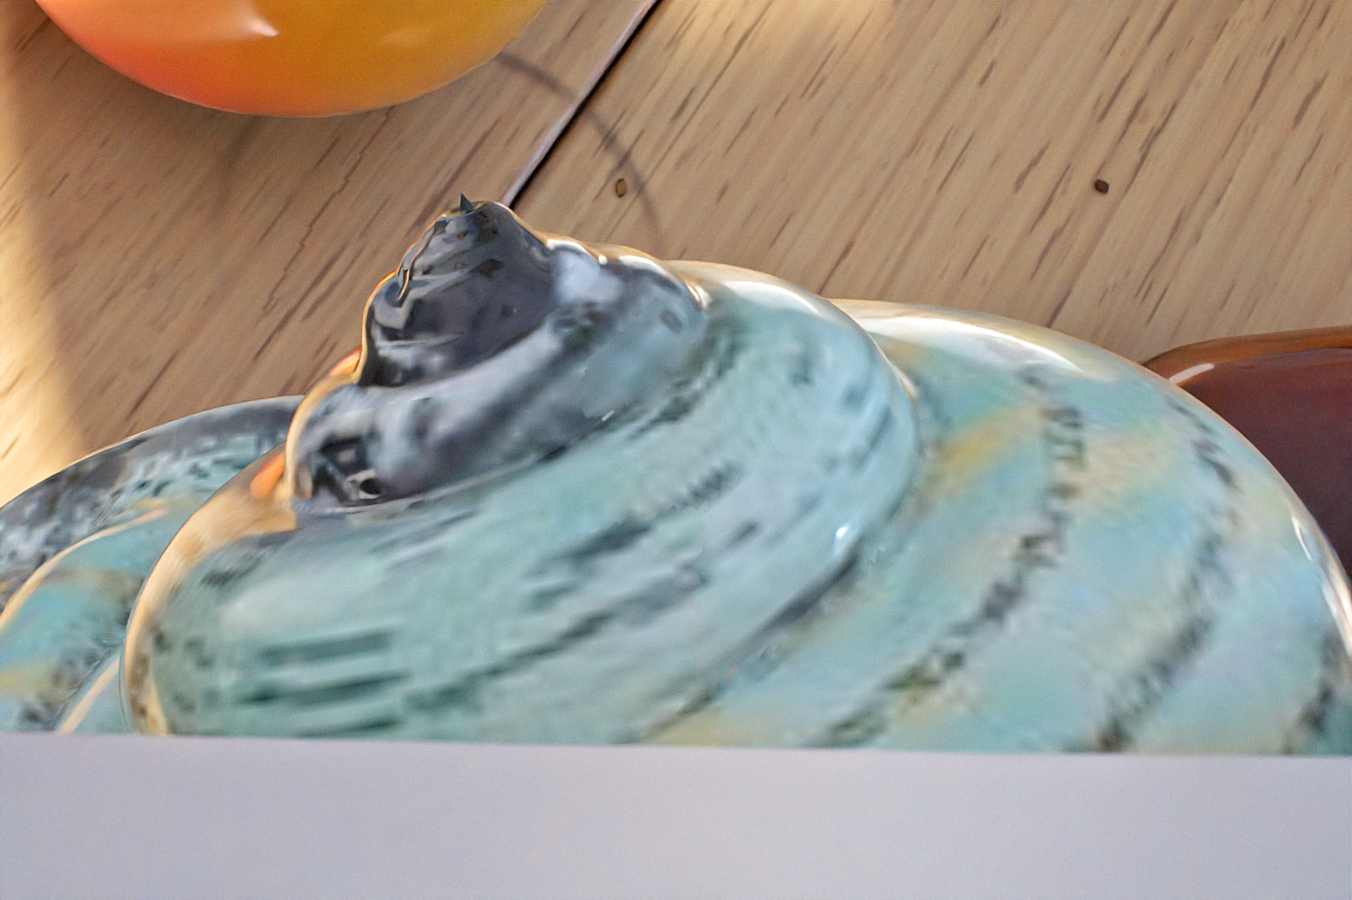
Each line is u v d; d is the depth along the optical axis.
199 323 0.334
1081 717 0.127
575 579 0.133
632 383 0.142
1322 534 0.149
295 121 0.346
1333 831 0.067
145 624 0.149
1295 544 0.143
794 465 0.138
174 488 0.196
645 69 0.369
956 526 0.139
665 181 0.365
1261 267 0.402
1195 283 0.396
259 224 0.341
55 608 0.183
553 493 0.136
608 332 0.142
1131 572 0.135
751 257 0.367
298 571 0.140
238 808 0.067
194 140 0.340
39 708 0.174
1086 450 0.144
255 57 0.306
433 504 0.139
